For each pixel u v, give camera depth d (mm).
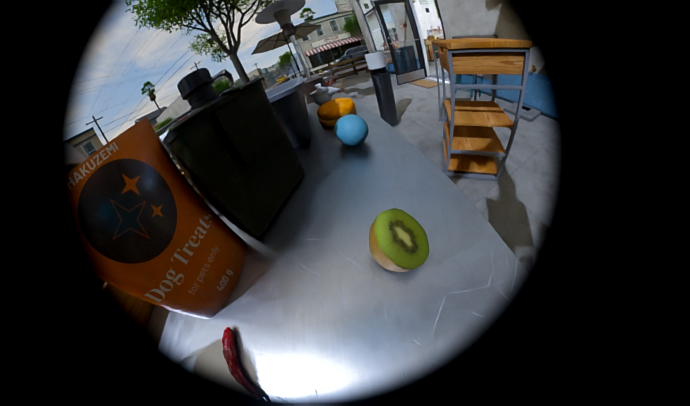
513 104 1020
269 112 212
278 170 229
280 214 225
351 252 141
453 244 96
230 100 164
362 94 3511
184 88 143
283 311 104
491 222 526
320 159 309
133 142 92
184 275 95
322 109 414
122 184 74
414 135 1574
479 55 447
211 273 120
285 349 69
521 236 338
